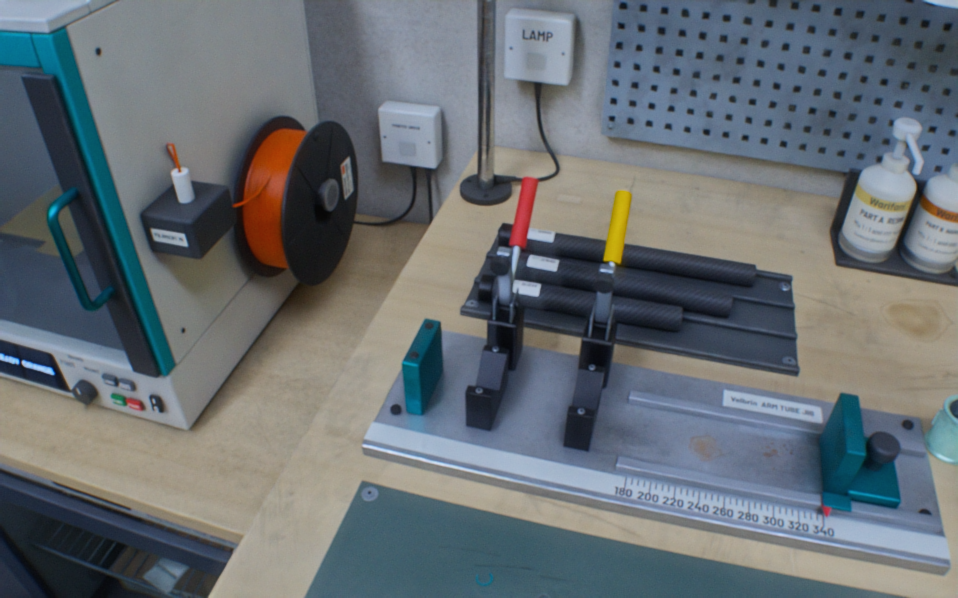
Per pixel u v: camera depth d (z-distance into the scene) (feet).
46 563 3.870
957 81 2.633
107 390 2.676
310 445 2.067
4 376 2.872
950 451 1.968
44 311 2.770
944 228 2.536
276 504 1.907
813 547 1.770
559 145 3.398
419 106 3.412
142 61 2.088
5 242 3.151
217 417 2.796
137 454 2.642
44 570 3.860
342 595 1.698
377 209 3.920
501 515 1.882
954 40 2.550
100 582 4.363
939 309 2.537
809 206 3.079
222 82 2.508
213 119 2.501
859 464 1.741
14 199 3.189
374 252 3.651
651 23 2.851
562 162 3.350
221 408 2.833
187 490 2.523
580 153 3.393
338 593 1.702
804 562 1.762
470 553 1.794
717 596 1.691
